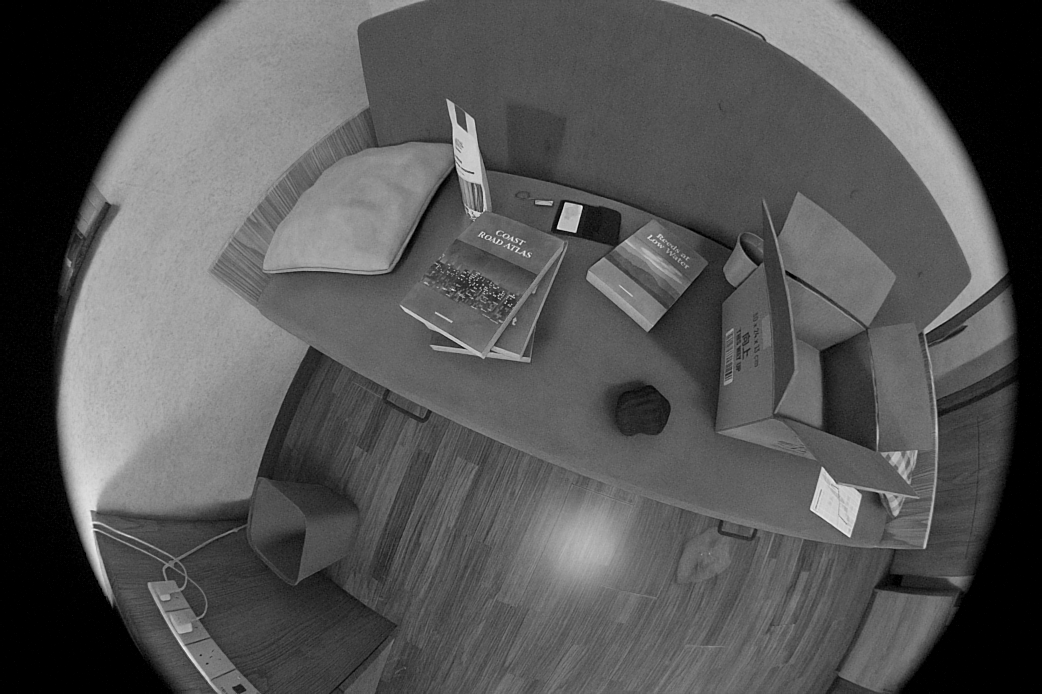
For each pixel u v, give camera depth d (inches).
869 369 10.87
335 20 8.43
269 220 17.42
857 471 6.15
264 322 23.01
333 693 8.98
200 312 14.30
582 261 18.43
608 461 14.49
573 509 28.57
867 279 9.59
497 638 23.52
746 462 14.18
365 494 28.64
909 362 7.78
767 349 11.42
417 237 19.35
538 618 24.49
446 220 19.85
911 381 7.45
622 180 20.37
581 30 10.21
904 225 7.48
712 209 18.83
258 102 9.35
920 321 10.83
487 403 15.45
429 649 22.53
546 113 17.27
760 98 9.34
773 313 10.61
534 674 21.71
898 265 10.21
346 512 25.04
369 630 19.89
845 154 8.11
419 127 20.84
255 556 18.35
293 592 17.99
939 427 17.47
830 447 7.71
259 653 7.60
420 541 27.20
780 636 20.11
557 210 19.90
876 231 10.27
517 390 15.68
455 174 21.90
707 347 16.51
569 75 13.83
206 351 16.06
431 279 15.11
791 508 12.98
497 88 16.11
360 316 17.26
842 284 10.82
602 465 14.55
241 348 20.68
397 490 28.97
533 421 15.15
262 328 22.96
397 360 16.24
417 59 13.95
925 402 6.10
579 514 28.39
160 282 8.71
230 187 12.31
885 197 7.62
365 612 22.56
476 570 26.34
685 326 16.95
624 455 14.55
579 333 16.74
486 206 17.87
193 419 15.25
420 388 15.85
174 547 8.29
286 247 15.13
